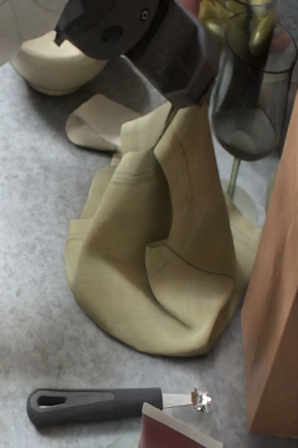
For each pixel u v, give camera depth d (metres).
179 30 0.588
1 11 0.441
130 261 0.799
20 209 0.860
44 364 0.767
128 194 0.766
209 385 0.757
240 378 0.761
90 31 0.552
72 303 0.802
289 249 0.627
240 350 0.777
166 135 0.717
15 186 0.876
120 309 0.777
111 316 0.776
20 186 0.876
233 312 0.792
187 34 0.596
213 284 0.795
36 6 0.448
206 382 0.759
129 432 0.733
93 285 0.780
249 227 0.842
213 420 0.739
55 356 0.772
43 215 0.856
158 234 0.801
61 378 0.760
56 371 0.764
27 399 0.734
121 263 0.796
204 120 0.720
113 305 0.777
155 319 0.784
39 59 0.869
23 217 0.855
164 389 0.755
